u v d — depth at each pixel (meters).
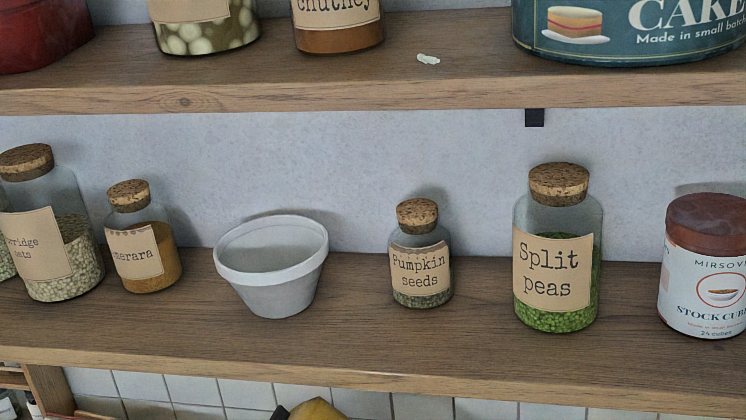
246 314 0.972
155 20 0.789
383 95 0.676
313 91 0.689
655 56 0.622
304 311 0.965
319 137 1.006
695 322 0.828
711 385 0.775
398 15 0.875
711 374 0.790
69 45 0.866
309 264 0.905
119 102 0.741
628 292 0.932
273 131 1.017
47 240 0.989
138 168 1.098
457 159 0.978
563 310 0.848
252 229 1.010
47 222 0.979
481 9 0.861
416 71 0.683
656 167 0.924
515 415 1.163
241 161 1.053
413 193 1.018
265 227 1.017
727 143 0.889
